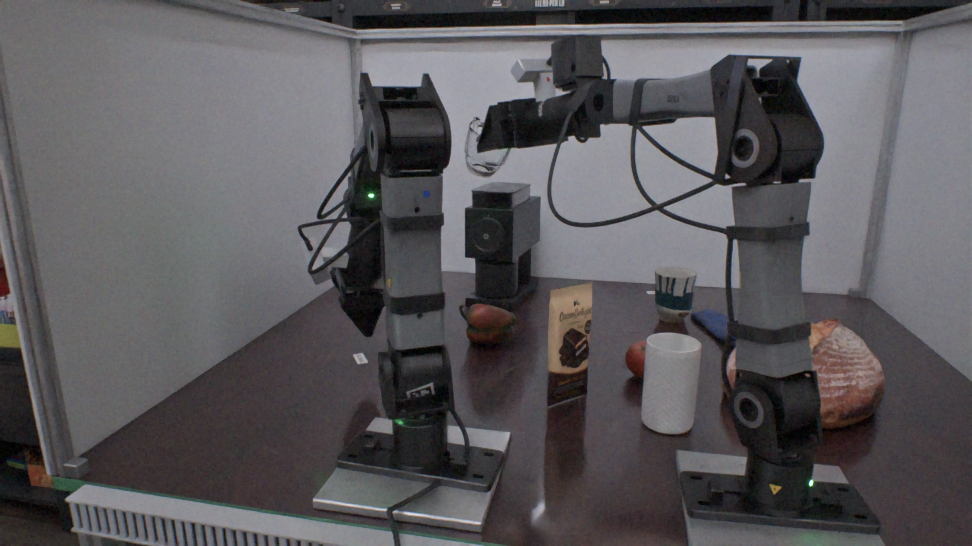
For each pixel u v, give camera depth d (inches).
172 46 35.93
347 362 42.20
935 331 43.94
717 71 24.77
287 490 28.41
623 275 60.46
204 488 28.50
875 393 33.57
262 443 32.27
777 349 24.57
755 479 25.76
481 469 28.54
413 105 27.84
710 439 32.69
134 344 34.32
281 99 48.04
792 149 23.51
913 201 48.29
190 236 38.48
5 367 69.06
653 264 59.60
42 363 27.75
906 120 50.15
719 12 70.78
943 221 43.67
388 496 27.22
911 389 38.19
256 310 46.25
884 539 25.13
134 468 29.99
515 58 57.55
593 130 35.28
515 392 37.96
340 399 37.03
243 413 35.33
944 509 26.93
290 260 50.80
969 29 41.42
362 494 27.35
